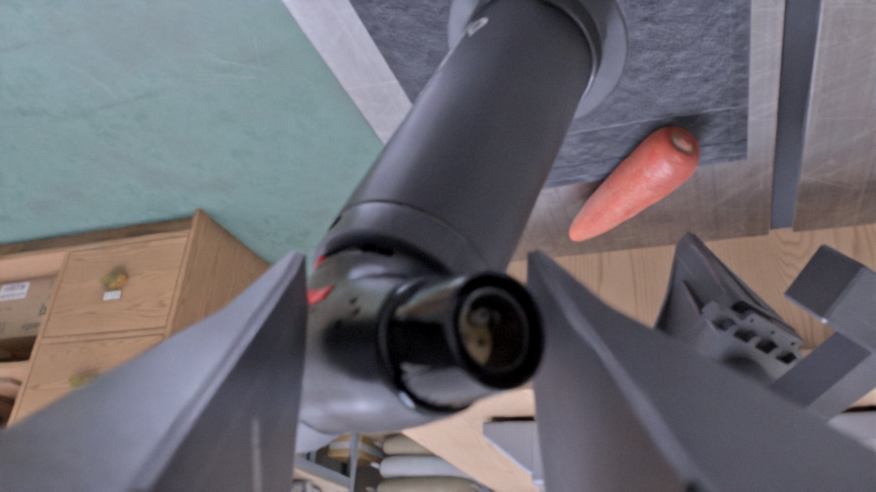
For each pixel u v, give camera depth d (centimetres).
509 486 119.6
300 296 12.2
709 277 44.1
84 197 217.1
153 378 8.0
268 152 189.8
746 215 60.8
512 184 16.3
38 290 246.8
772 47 43.7
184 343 8.9
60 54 160.8
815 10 41.7
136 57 160.1
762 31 42.6
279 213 218.3
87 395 7.6
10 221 234.1
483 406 77.7
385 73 47.9
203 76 164.4
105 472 6.3
